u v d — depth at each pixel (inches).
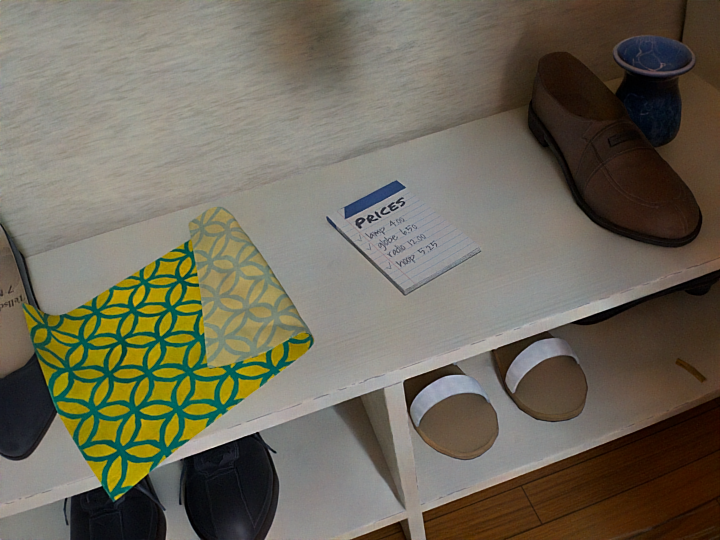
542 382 31.66
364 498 29.39
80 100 26.26
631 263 24.02
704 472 33.25
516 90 32.34
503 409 31.53
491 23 29.59
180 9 25.20
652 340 33.10
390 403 23.27
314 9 26.79
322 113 29.94
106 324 25.38
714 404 35.83
